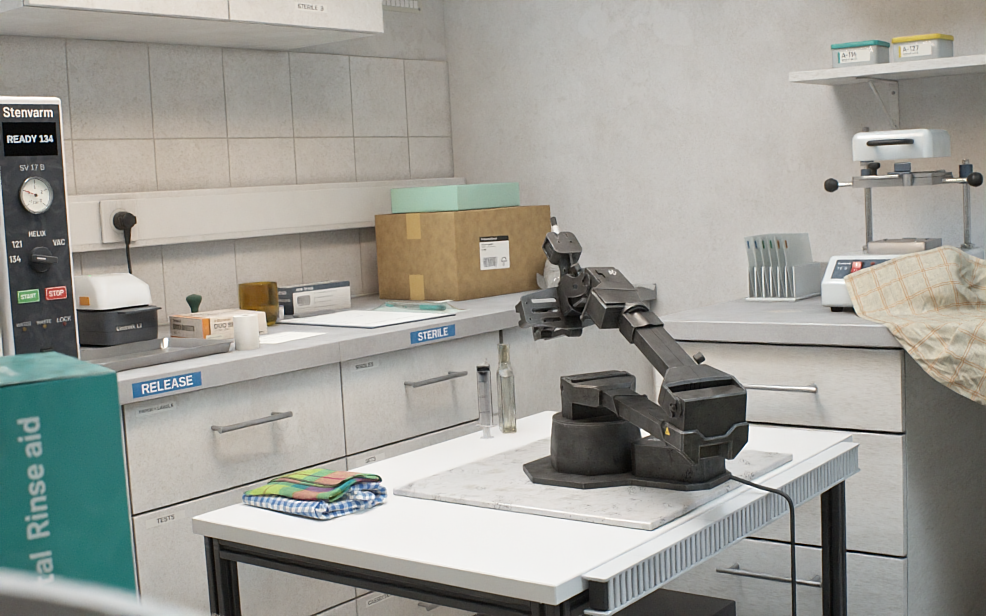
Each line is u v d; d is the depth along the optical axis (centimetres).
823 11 268.9
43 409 59.6
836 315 223.5
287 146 289.4
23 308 168.5
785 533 223.2
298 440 212.6
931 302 216.6
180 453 192.9
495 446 205.9
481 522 159.4
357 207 301.0
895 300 219.8
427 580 143.8
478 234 285.3
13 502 59.0
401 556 146.1
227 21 236.2
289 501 168.2
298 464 212.7
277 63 286.5
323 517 163.5
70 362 65.8
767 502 167.3
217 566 168.2
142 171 257.5
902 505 209.1
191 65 267.1
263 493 171.8
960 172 232.7
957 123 253.6
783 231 280.0
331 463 218.9
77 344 175.4
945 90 254.4
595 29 305.2
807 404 218.2
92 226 242.5
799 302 249.1
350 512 166.7
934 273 217.6
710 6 285.5
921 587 217.1
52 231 171.9
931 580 221.3
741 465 178.3
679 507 157.5
